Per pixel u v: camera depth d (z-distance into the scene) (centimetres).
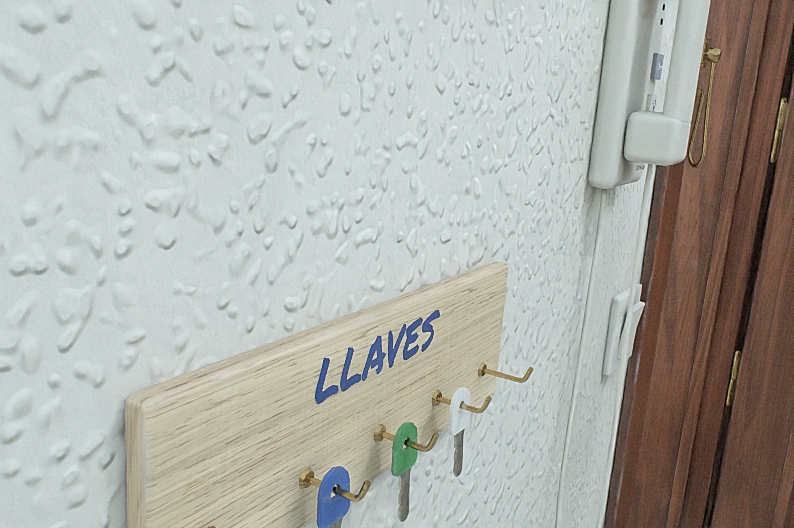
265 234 31.7
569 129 59.4
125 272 26.0
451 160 44.1
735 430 170.6
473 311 47.1
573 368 71.8
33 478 24.4
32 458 24.2
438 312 43.1
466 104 44.4
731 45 162.8
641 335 87.9
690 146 87.3
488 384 51.3
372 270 39.1
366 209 37.6
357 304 38.5
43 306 23.6
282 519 34.0
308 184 33.4
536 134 54.0
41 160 22.6
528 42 50.0
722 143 166.8
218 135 28.4
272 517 33.3
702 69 166.6
